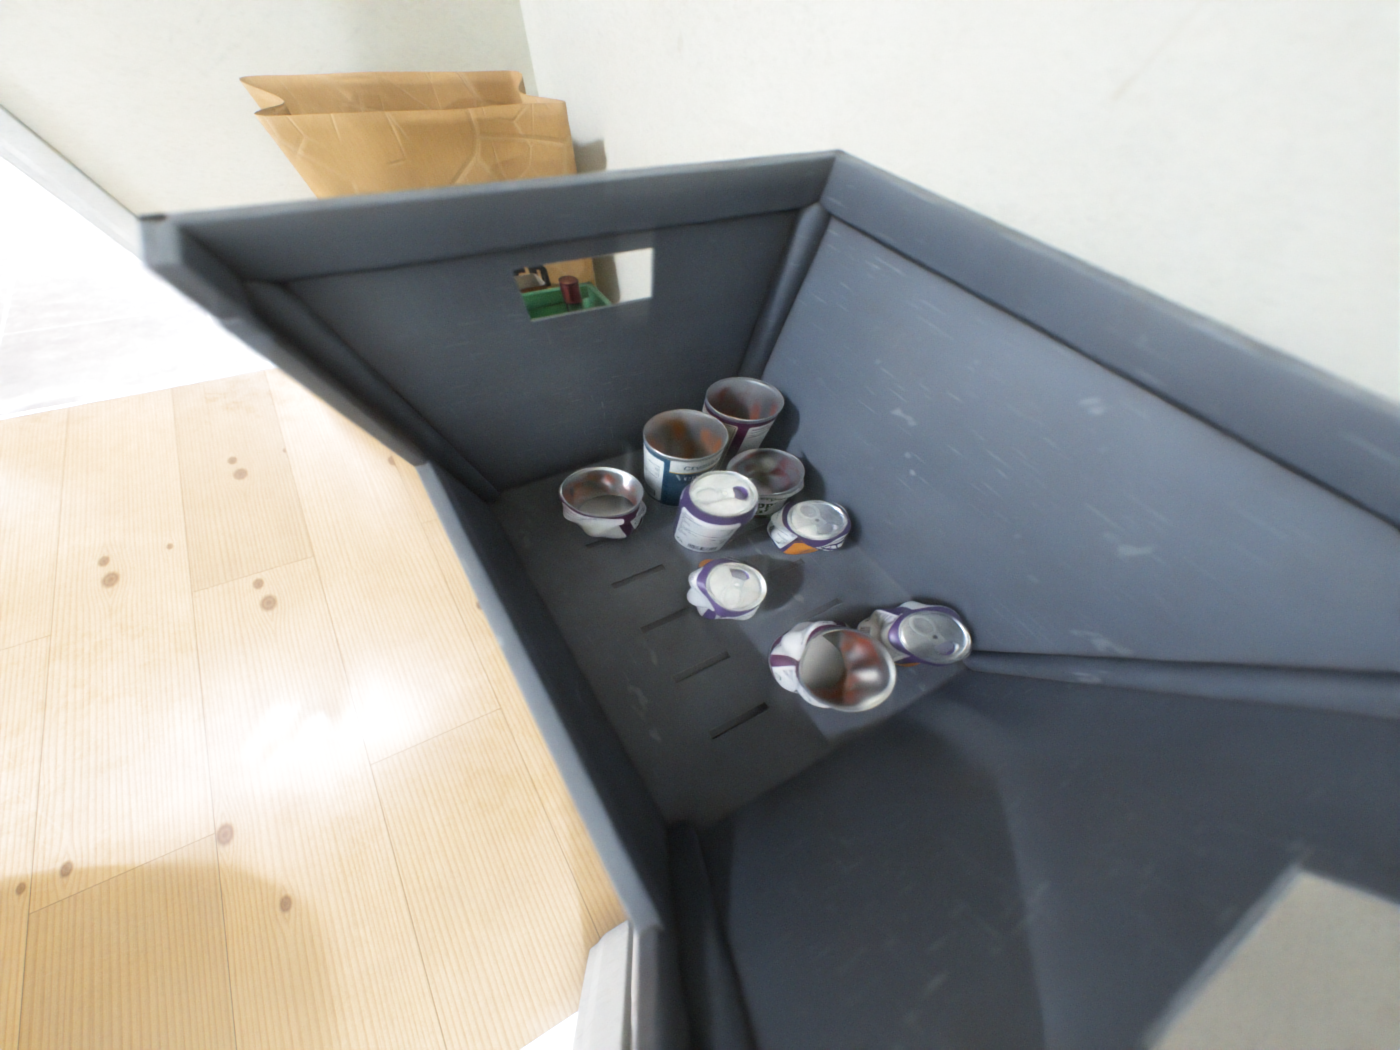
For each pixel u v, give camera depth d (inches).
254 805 17.32
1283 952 7.86
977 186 8.63
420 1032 14.27
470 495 12.25
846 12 8.89
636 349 10.42
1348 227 5.55
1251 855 4.41
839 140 10.45
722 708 11.21
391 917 15.76
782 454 13.13
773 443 15.26
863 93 9.44
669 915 6.37
